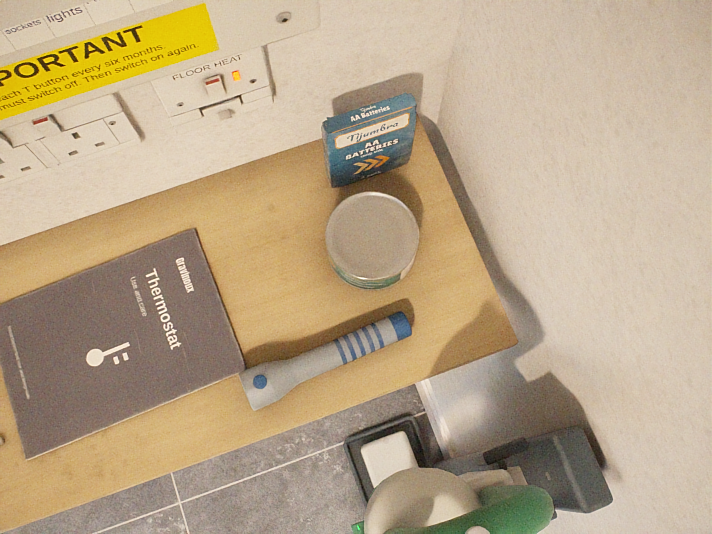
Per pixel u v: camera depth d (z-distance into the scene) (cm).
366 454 146.4
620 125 39.4
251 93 55.5
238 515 147.5
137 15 30.1
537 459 63.8
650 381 46.5
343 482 149.5
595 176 44.4
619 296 46.8
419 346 62.6
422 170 68.0
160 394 61.0
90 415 60.4
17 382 61.3
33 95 32.4
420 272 64.8
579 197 47.7
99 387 61.2
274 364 59.3
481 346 62.6
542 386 70.3
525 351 72.0
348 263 61.4
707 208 34.1
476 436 114.0
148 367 61.7
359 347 60.1
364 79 61.8
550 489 62.9
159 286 64.0
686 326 39.7
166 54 33.2
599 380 55.2
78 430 60.0
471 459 98.7
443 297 64.0
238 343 62.8
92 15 29.1
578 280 52.7
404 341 62.8
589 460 56.6
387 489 55.2
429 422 153.4
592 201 46.0
